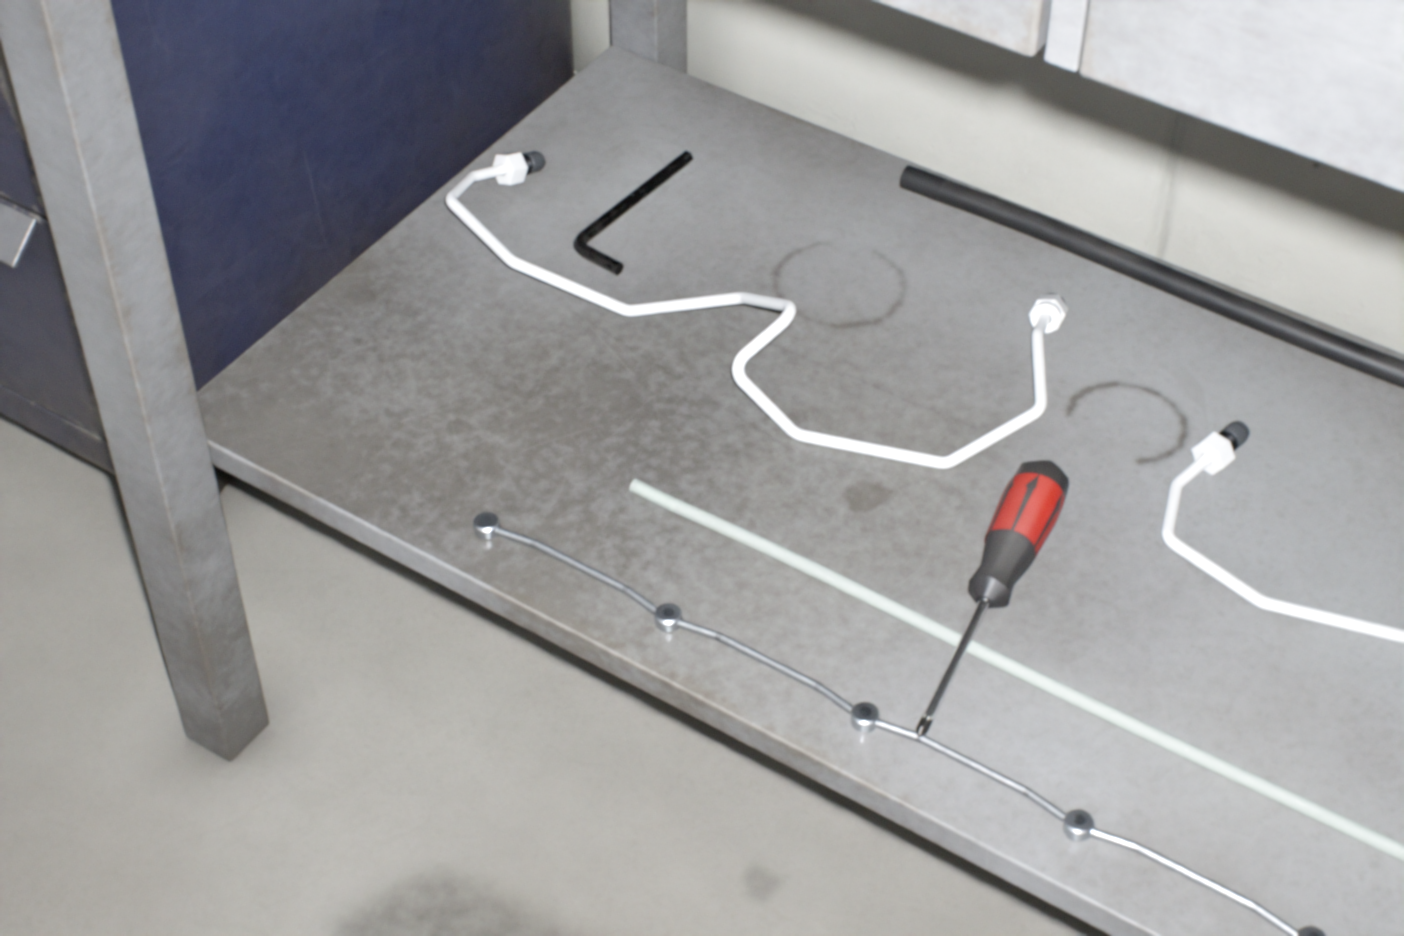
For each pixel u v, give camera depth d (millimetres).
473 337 1353
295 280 1507
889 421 1302
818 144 1489
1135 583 1213
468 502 1255
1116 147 1471
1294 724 1145
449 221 1431
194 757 1453
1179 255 1497
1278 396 1317
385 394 1318
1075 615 1197
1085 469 1274
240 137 1395
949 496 1259
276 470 1273
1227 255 1474
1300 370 1333
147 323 1194
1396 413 1307
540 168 1459
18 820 1417
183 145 1351
